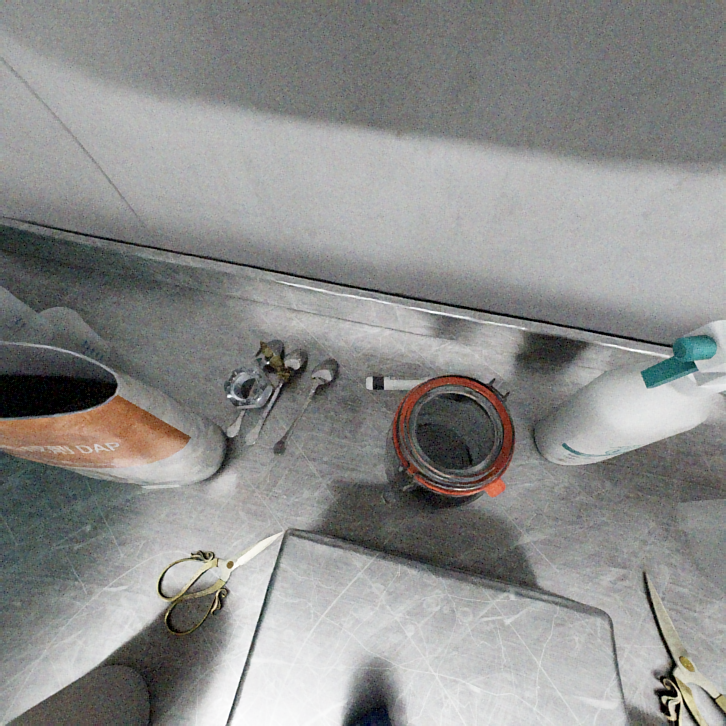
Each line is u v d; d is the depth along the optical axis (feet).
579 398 1.224
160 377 1.715
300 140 1.222
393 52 0.944
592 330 1.750
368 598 1.058
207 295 1.868
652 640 1.332
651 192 1.110
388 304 1.601
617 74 0.898
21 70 1.300
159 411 1.046
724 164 1.031
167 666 1.328
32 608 1.410
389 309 1.630
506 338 1.627
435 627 1.030
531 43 0.875
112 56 1.151
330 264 1.756
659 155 1.023
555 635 1.018
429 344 1.749
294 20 0.941
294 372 1.711
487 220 1.332
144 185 1.576
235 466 1.565
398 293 1.834
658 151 1.016
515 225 1.324
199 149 1.346
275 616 1.047
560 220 1.263
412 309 1.592
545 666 0.996
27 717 1.112
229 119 1.213
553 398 1.643
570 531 1.450
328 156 1.251
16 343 0.938
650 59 0.878
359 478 1.536
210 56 1.062
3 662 1.369
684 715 1.283
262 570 1.424
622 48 0.866
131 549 1.460
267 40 0.991
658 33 0.851
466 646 1.013
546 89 0.940
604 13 0.832
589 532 1.448
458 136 1.092
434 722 0.961
